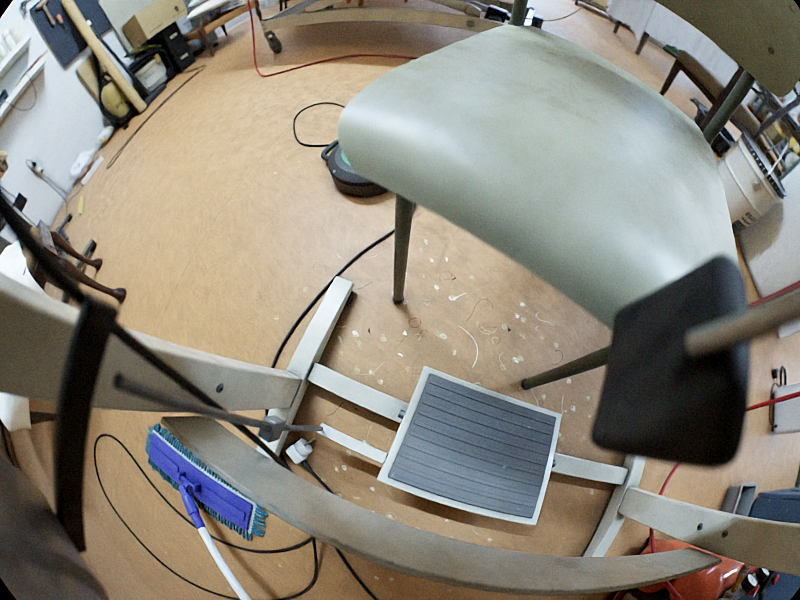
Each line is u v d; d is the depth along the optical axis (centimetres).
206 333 60.2
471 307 60.2
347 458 50.7
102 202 85.6
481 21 74.8
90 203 88.2
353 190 68.1
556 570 15.7
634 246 13.8
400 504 47.1
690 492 38.1
